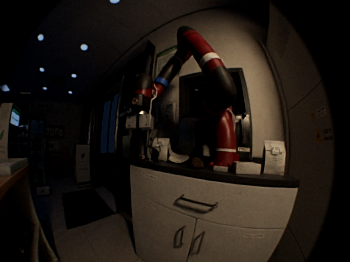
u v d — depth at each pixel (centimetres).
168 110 90.4
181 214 44.4
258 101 48.1
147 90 38.9
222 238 32.1
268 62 33.4
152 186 54.5
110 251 70.5
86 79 208.5
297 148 22.2
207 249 35.5
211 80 31.5
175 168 46.3
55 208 89.6
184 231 43.2
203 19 59.9
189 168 45.6
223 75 27.7
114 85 169.4
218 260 31.3
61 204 107.7
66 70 133.0
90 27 62.9
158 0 47.9
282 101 32.1
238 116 53.7
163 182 50.2
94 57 140.1
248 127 50.0
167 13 71.9
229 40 51.2
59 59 84.3
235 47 49.8
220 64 27.3
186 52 45.7
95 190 205.4
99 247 70.1
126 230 109.3
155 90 48.3
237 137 55.0
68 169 313.1
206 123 73.0
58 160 286.7
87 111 324.2
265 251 17.3
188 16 70.1
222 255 30.6
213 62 28.0
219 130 48.3
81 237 71.1
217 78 29.2
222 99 31.9
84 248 59.3
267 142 31.7
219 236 33.1
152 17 79.2
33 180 80.3
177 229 45.5
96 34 84.2
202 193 38.9
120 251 74.7
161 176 50.9
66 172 274.5
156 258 55.0
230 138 44.4
